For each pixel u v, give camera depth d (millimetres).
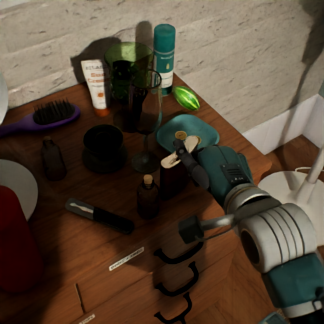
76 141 874
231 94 1450
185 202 780
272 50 1415
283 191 1768
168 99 966
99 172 817
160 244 814
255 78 1471
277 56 1460
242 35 1265
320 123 1908
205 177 600
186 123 900
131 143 874
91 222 747
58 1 843
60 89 995
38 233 730
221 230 965
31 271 639
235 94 1467
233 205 539
